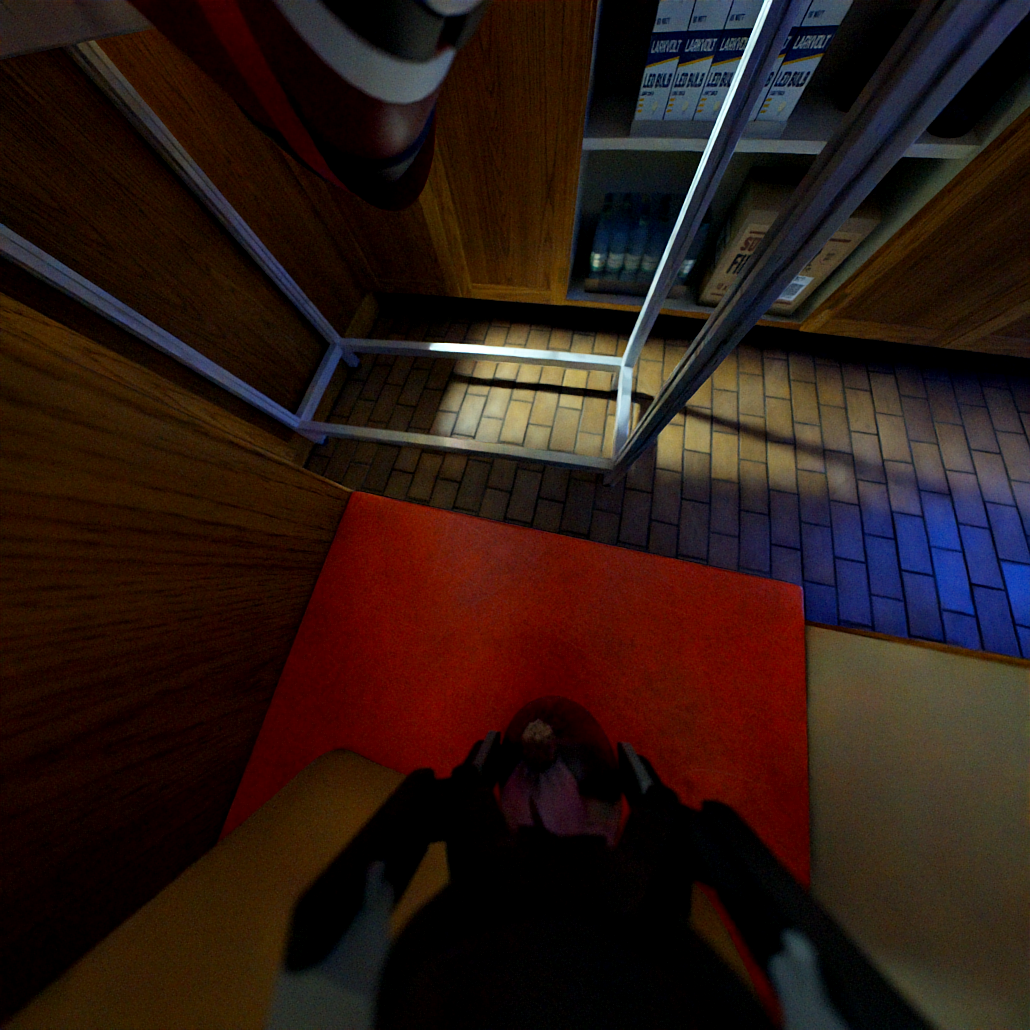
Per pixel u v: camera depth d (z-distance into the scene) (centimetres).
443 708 18.3
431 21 6.6
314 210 82.7
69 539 9.6
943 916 9.9
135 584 11.6
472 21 7.2
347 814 13.8
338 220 83.4
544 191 66.9
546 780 10.9
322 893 5.6
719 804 8.4
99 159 45.1
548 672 18.4
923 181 55.5
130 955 7.7
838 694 15.2
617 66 60.6
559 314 104.9
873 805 12.6
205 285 62.4
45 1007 6.6
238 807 17.5
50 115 40.1
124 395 10.3
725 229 77.3
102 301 45.8
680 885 7.0
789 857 14.4
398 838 7.5
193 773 15.3
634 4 53.2
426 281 98.2
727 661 17.6
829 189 18.0
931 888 10.3
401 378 106.4
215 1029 7.0
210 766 16.2
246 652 17.3
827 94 56.0
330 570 21.9
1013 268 58.7
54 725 10.0
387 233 84.7
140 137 48.7
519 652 18.9
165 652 13.1
